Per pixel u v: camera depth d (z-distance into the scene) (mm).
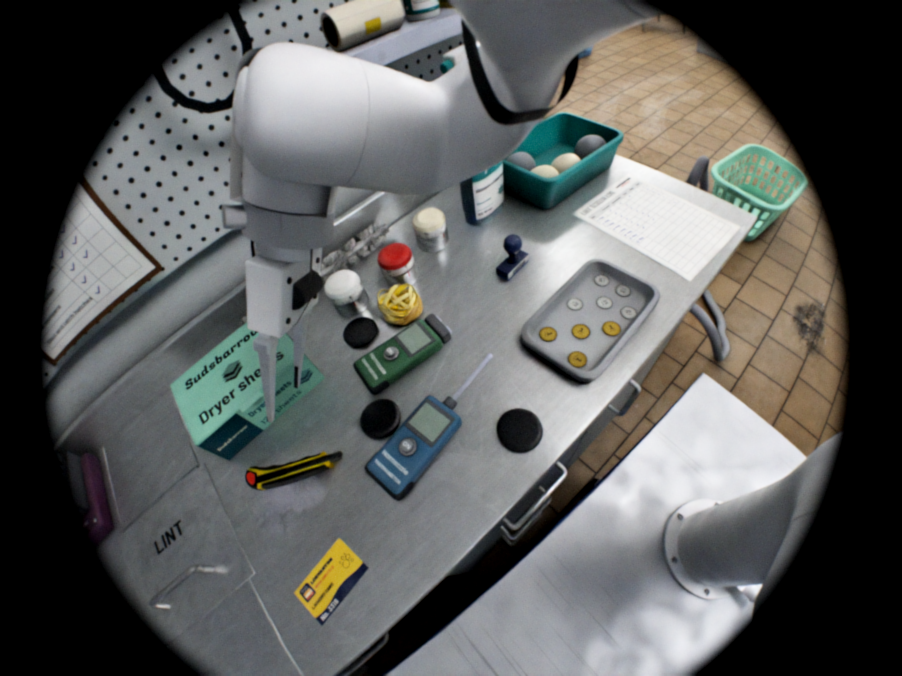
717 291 1559
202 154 437
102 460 542
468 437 469
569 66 145
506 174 692
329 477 470
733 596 366
